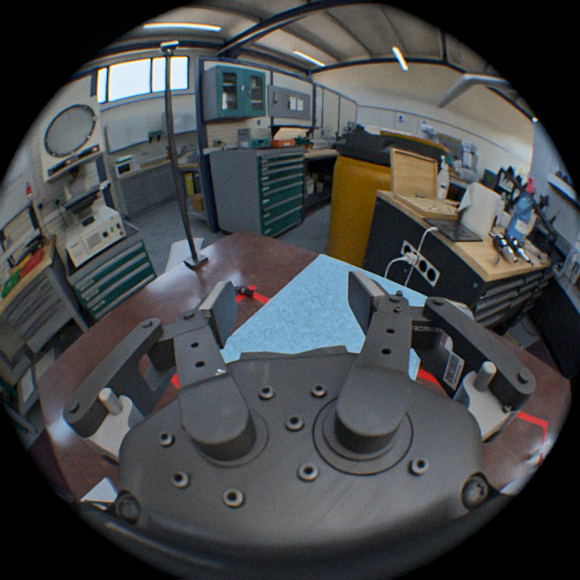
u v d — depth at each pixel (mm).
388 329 54
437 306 70
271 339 423
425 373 352
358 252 1646
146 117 2614
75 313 858
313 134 3162
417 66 2881
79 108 393
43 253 637
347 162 1353
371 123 5277
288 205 2241
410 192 850
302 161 2085
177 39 1588
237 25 1774
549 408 170
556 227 753
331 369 51
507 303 648
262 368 54
